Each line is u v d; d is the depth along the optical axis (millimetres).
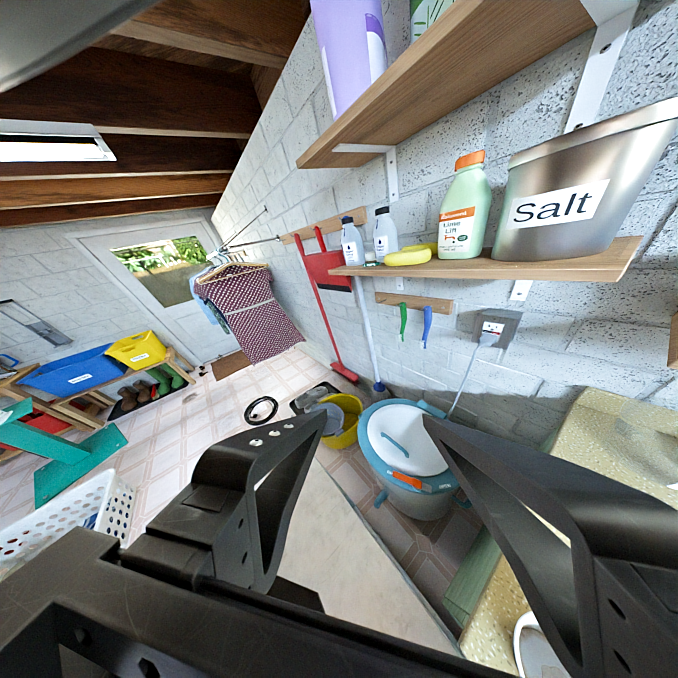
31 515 938
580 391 419
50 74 592
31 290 1527
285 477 80
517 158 222
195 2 458
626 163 178
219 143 1147
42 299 1573
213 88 789
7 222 1290
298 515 433
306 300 1292
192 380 2048
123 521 964
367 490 919
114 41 616
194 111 783
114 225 1647
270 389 1740
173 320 2128
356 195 556
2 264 1414
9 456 1490
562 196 206
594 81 227
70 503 1009
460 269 291
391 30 326
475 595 307
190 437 1431
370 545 369
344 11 243
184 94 753
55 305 1622
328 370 1816
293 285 1317
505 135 301
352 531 392
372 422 708
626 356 338
